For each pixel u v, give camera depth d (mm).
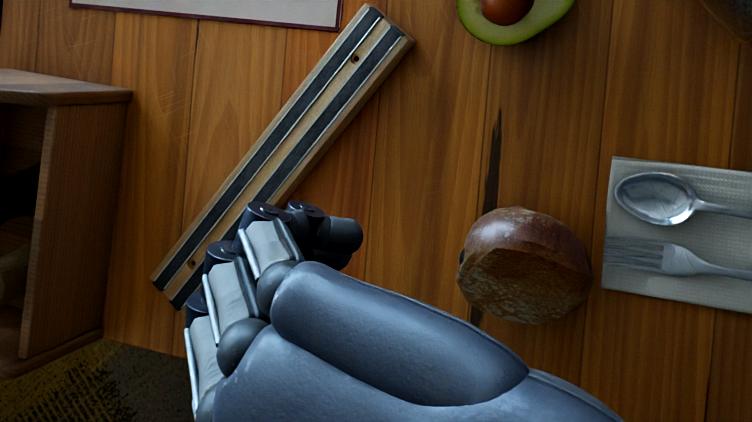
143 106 787
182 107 772
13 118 824
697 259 604
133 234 789
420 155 691
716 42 612
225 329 211
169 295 745
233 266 240
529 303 611
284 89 735
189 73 770
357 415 180
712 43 613
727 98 609
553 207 653
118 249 795
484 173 672
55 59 824
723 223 606
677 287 616
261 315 214
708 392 612
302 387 187
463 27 679
